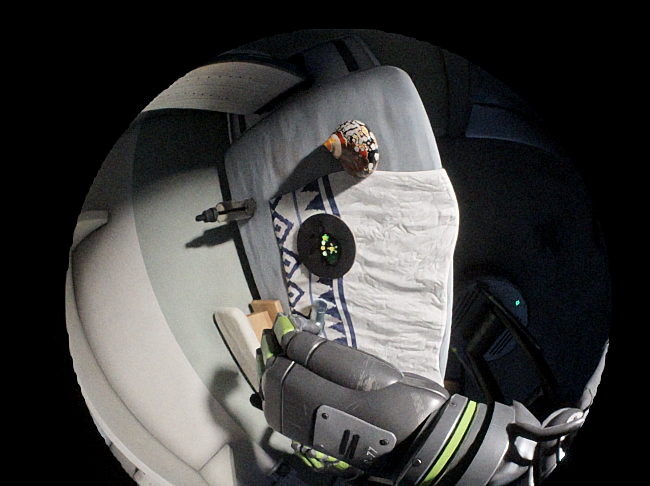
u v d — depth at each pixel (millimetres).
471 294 764
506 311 587
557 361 756
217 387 361
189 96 81
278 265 348
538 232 626
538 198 544
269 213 305
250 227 340
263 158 259
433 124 565
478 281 723
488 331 688
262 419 466
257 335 378
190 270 316
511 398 1073
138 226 205
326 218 259
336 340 363
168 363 269
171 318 282
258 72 99
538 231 624
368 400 82
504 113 380
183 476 160
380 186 211
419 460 56
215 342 368
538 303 764
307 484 615
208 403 335
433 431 61
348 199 237
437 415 69
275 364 104
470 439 51
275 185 274
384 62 190
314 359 96
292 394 93
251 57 67
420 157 173
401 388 81
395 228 228
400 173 192
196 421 299
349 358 94
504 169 591
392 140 176
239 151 270
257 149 255
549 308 723
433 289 238
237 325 305
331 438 84
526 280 769
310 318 334
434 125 574
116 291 179
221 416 358
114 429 66
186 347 307
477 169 675
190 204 295
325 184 240
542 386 360
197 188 300
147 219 219
